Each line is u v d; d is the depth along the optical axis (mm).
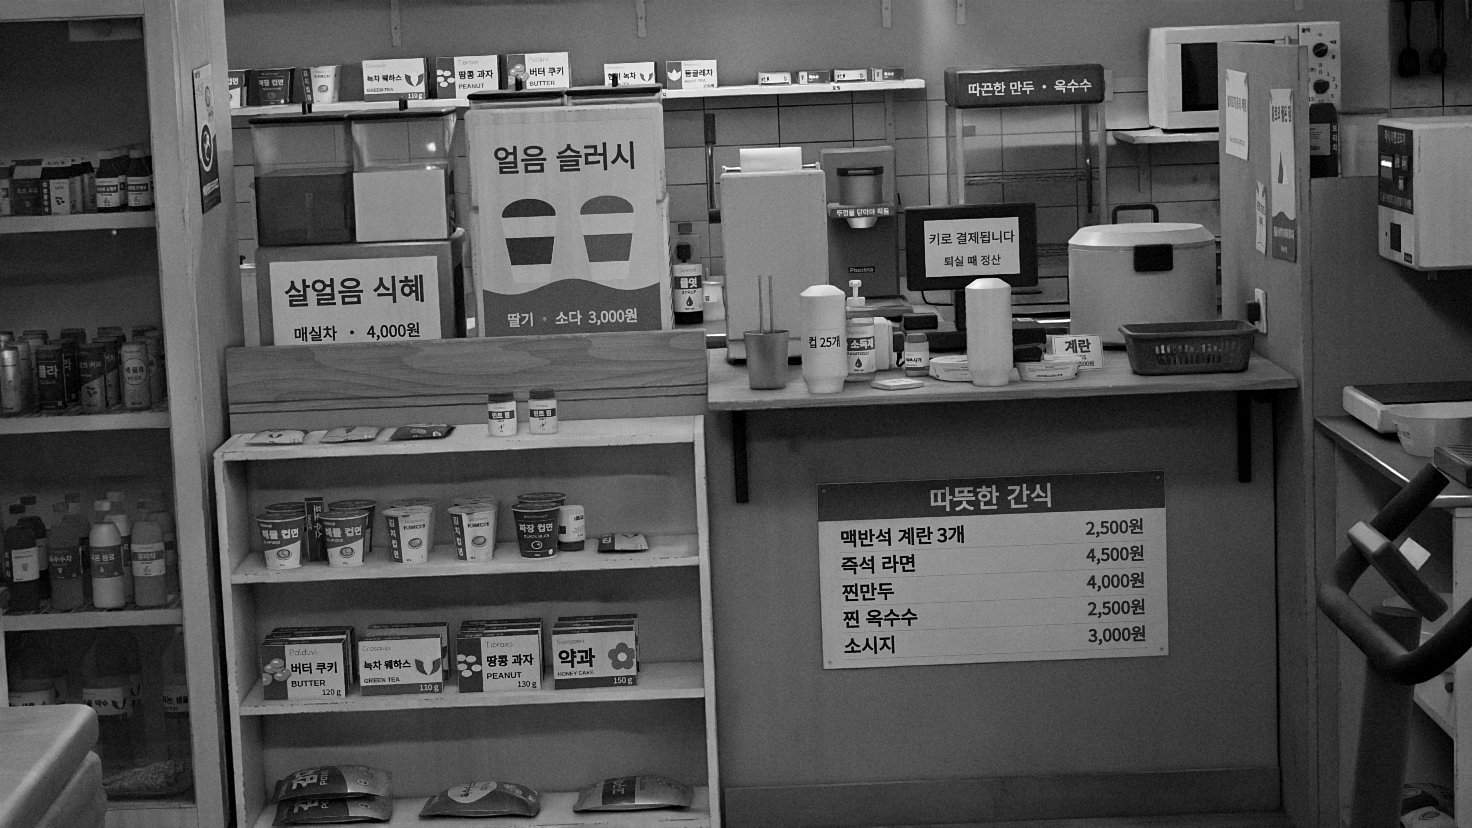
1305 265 5543
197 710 5669
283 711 5675
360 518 5664
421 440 5653
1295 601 5733
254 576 5640
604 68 7874
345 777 5767
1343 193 5524
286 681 5708
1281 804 5973
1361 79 7882
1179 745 5954
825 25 7859
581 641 5694
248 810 5734
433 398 5850
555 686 5703
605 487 5864
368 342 5857
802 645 5925
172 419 5592
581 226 5929
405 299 5948
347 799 5780
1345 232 5534
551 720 5928
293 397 5849
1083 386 5591
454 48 7865
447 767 5940
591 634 5694
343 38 7861
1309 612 5633
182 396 5586
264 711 5675
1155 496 5880
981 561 5897
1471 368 5570
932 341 6214
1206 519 5892
